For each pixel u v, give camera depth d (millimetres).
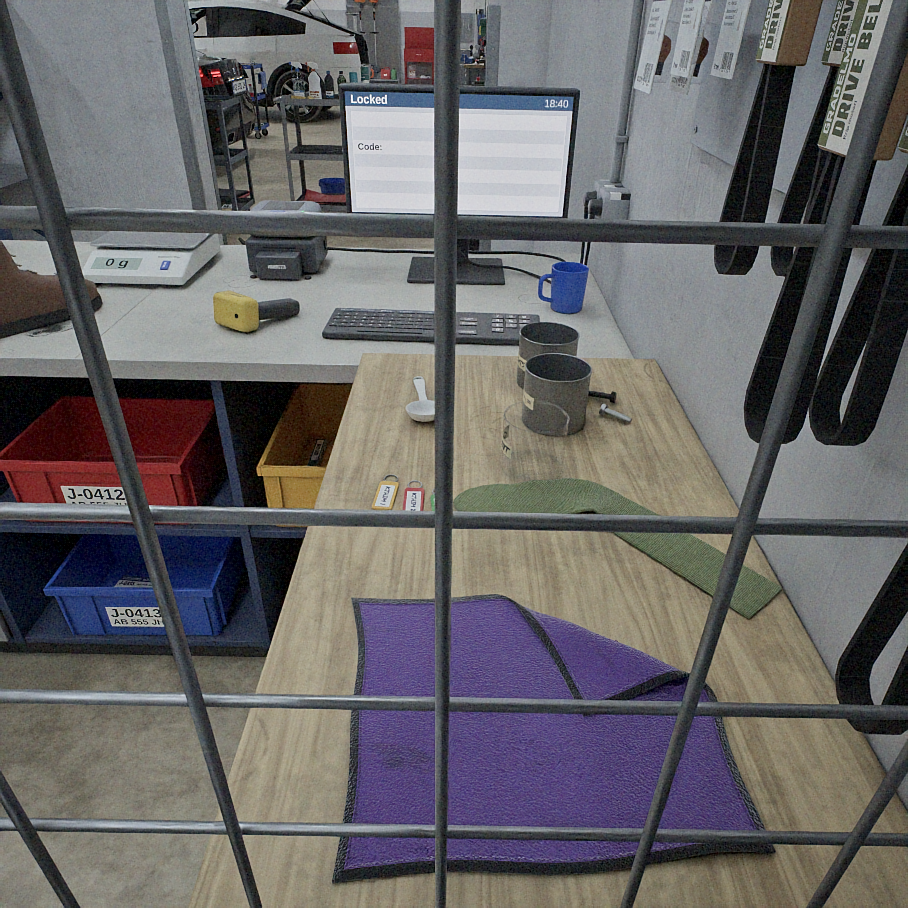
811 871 458
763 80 507
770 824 485
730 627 643
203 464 1581
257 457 1560
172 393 2056
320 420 1807
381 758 517
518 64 2827
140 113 2935
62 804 1458
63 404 1665
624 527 117
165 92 2891
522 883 448
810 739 543
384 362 1125
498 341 1338
